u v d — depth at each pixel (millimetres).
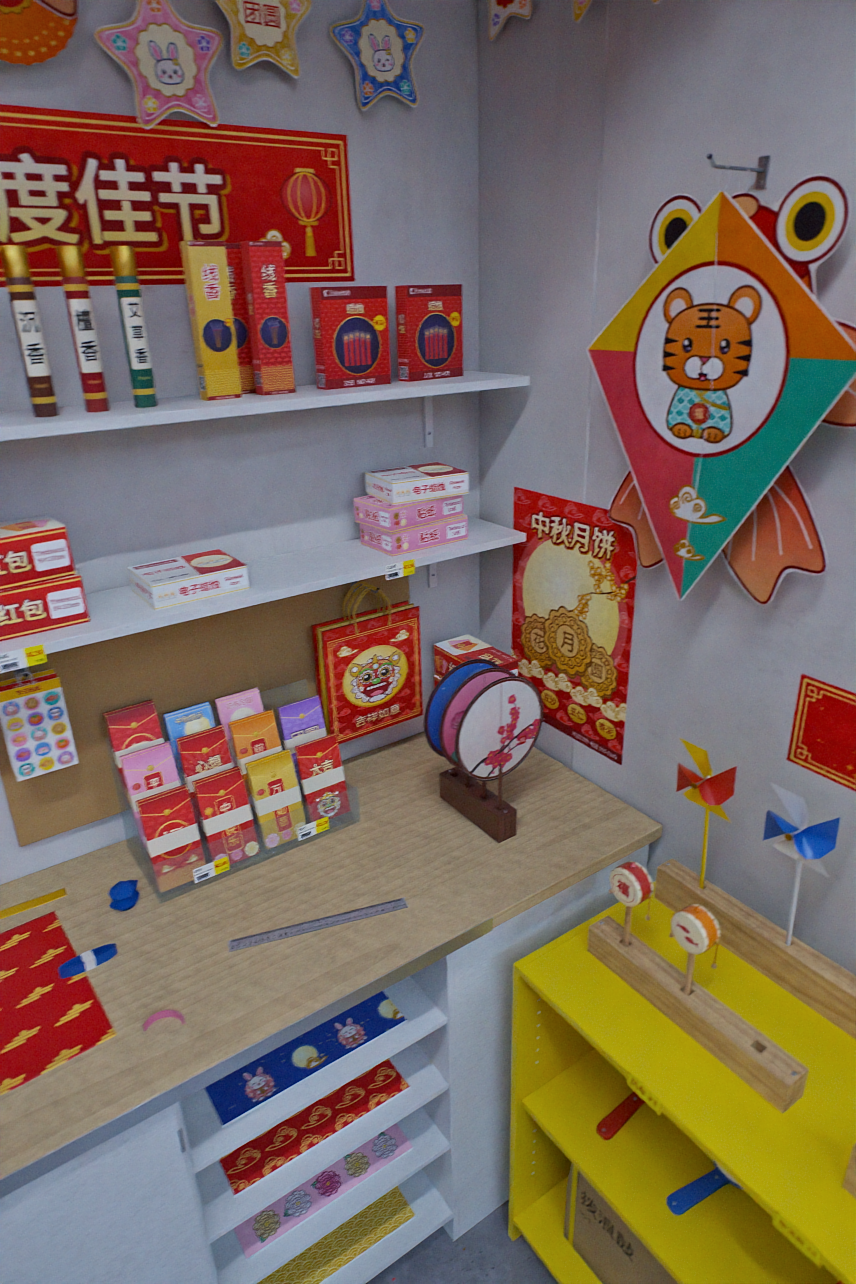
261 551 1612
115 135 1250
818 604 1242
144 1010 1234
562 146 1434
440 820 1661
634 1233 1347
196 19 1268
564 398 1579
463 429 1798
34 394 1191
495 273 1653
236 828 1532
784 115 1108
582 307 1485
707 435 1227
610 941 1398
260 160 1381
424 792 1757
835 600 1218
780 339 1096
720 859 1535
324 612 1722
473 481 1859
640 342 1288
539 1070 1564
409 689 1831
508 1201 1794
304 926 1388
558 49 1390
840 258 1093
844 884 1325
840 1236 1006
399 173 1532
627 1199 1384
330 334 1425
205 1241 1287
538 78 1441
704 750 1359
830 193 1041
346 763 1876
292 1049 1414
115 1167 1116
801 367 1082
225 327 1320
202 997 1254
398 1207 1690
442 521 1641
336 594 1725
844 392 1087
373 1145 1603
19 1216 1051
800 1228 1016
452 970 1432
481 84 1558
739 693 1405
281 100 1375
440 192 1592
